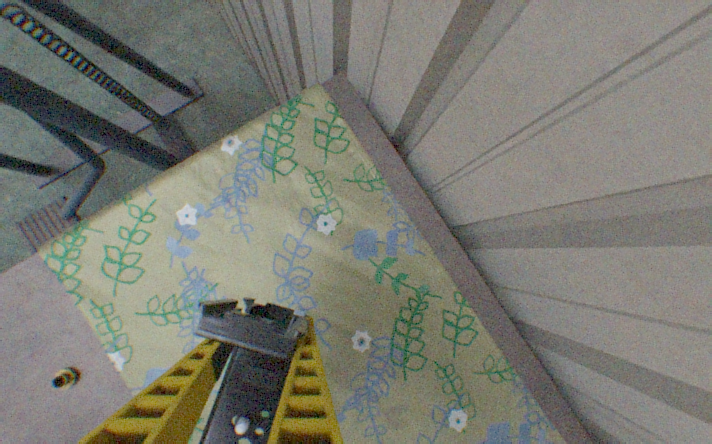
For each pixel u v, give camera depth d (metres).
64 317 0.269
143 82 1.132
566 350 0.294
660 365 0.186
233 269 0.282
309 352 0.131
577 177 0.160
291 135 0.296
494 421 0.289
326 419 0.098
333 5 0.293
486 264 0.326
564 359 0.294
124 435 0.098
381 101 0.322
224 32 1.171
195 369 0.120
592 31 0.116
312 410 0.106
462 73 0.218
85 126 0.460
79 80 1.115
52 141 1.091
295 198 0.292
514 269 0.278
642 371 0.225
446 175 0.289
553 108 0.150
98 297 0.271
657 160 0.122
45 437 0.260
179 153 0.710
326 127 0.300
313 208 0.292
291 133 0.296
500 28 0.171
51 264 0.269
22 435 0.259
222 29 1.172
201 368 0.120
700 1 0.088
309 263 0.288
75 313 0.270
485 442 0.287
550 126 0.158
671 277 0.146
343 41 0.346
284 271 0.286
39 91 0.398
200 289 0.279
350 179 0.297
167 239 0.280
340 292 0.288
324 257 0.289
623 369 0.238
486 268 0.332
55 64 1.113
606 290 0.190
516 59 0.152
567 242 0.202
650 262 0.152
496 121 0.189
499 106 0.180
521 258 0.257
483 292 0.299
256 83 1.165
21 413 0.260
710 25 0.090
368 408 0.281
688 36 0.096
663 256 0.144
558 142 0.158
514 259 0.268
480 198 0.259
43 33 0.393
